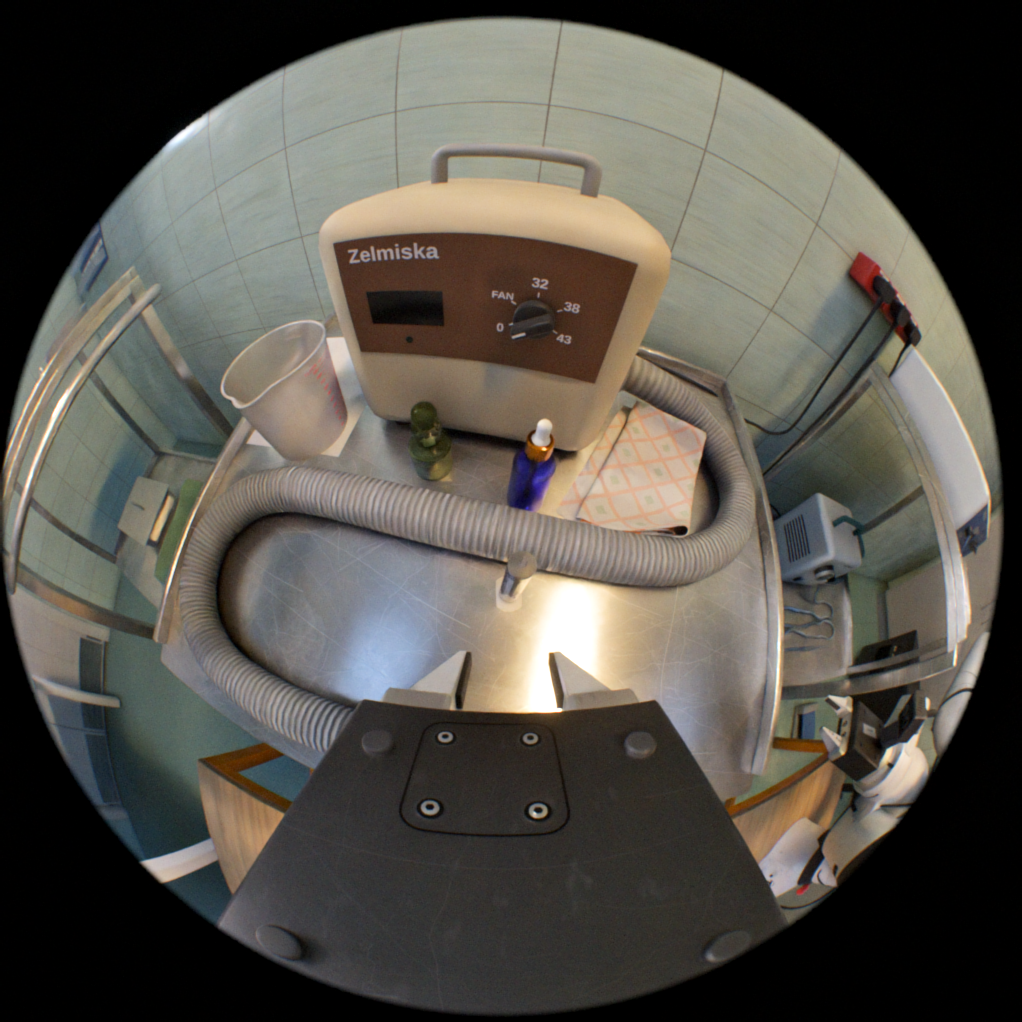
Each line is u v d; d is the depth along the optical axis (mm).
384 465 320
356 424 342
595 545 246
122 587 676
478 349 216
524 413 273
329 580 263
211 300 382
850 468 473
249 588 249
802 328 283
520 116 140
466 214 124
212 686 196
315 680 222
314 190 225
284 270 363
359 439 333
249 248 294
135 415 696
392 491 255
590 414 259
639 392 327
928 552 502
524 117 141
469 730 51
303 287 407
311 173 192
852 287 150
